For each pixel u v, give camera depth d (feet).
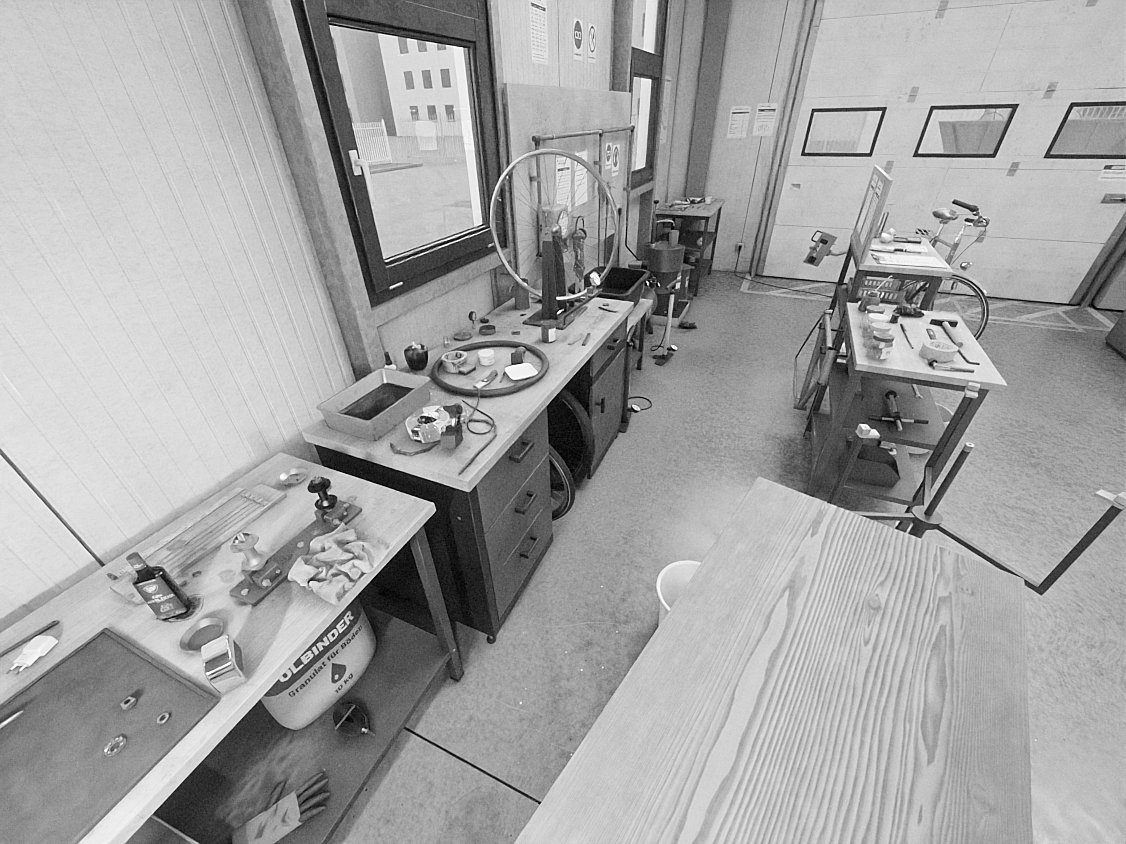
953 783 1.994
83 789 2.376
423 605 6.197
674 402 10.845
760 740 2.145
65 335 3.466
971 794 1.961
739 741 2.143
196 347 4.298
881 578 2.868
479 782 4.746
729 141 17.104
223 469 4.775
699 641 2.551
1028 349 12.778
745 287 17.717
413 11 5.160
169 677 2.847
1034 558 6.929
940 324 7.208
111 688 2.798
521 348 6.256
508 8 7.299
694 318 15.190
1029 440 9.345
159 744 2.541
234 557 3.635
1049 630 5.981
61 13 3.104
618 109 10.902
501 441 4.739
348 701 4.801
